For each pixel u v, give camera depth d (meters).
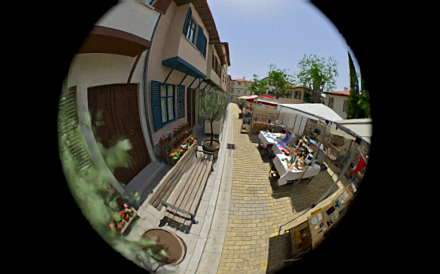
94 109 0.528
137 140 1.683
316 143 2.350
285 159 1.785
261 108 5.177
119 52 0.559
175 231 0.715
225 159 3.032
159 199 0.822
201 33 2.385
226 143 3.890
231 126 6.518
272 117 5.093
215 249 0.501
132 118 1.492
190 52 2.257
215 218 1.156
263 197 1.536
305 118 4.468
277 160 1.969
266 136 3.213
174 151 2.364
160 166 2.070
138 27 0.423
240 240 0.648
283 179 1.455
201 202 1.418
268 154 3.121
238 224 0.997
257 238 0.609
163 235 0.428
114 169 0.935
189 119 4.662
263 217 1.038
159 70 1.872
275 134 3.427
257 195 1.625
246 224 0.970
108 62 0.478
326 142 2.412
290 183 1.650
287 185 1.690
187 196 1.174
